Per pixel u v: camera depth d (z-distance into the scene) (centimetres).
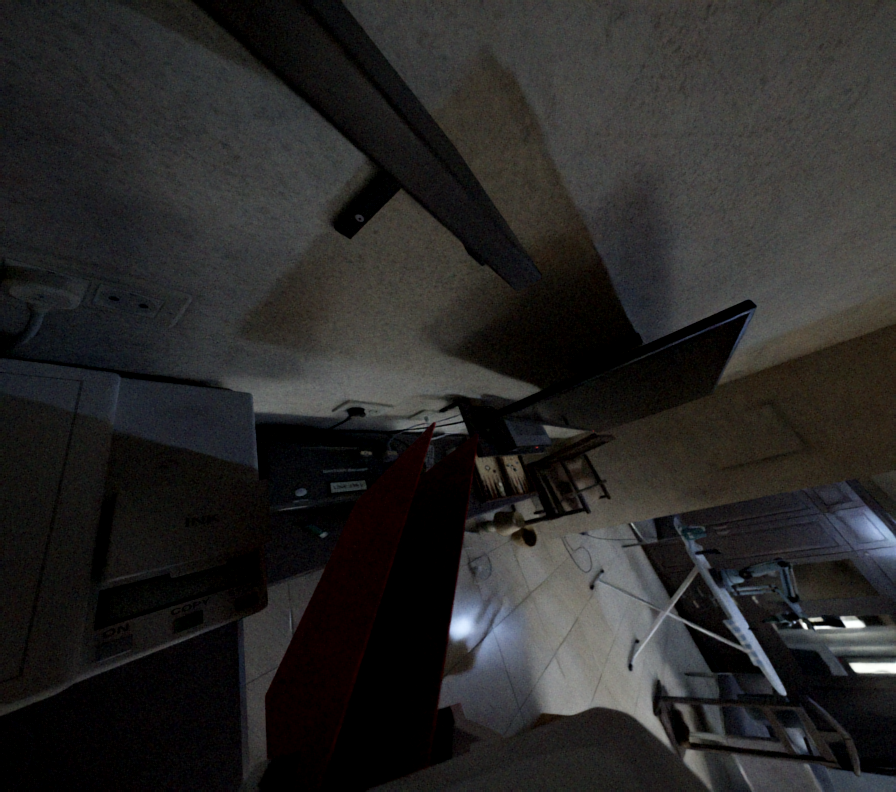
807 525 313.9
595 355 80.4
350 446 71.3
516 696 133.9
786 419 171.0
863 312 116.7
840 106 32.5
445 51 20.7
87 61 17.3
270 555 55.2
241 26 7.4
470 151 27.0
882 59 29.0
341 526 67.8
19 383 23.4
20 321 30.5
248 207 26.4
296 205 27.3
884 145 39.4
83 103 18.6
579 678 170.6
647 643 257.4
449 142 22.6
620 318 65.9
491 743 11.6
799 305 89.2
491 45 21.0
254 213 27.0
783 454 169.3
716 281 61.8
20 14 15.4
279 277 33.8
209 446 32.1
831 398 163.0
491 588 157.6
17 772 22.3
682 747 203.6
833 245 60.7
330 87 8.8
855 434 156.2
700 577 352.3
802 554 312.3
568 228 38.3
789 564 191.0
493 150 27.4
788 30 24.8
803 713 181.3
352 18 16.3
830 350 166.2
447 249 36.3
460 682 118.5
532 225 36.3
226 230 27.7
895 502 326.3
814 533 310.4
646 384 59.3
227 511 28.6
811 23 24.8
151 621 23.2
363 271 36.0
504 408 52.5
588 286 51.3
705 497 184.4
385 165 11.0
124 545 22.9
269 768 11.2
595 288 52.5
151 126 20.3
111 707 26.4
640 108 27.4
